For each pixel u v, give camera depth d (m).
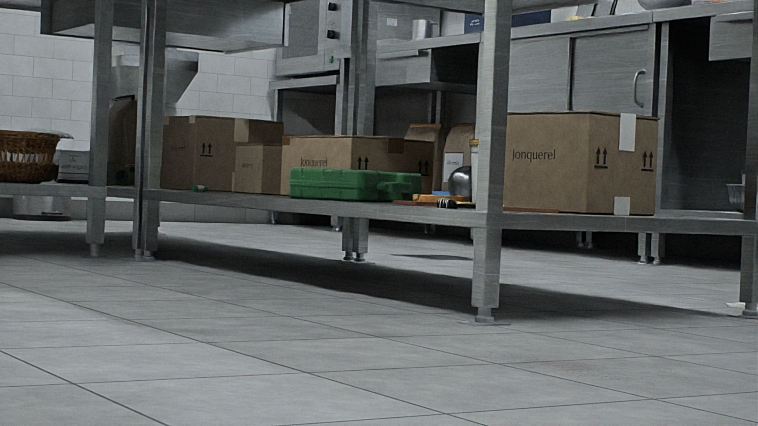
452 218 2.360
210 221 6.966
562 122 2.518
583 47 4.957
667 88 4.554
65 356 1.667
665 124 4.555
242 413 1.315
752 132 2.664
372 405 1.398
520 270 3.928
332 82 6.489
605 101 4.846
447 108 6.796
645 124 2.582
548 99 5.089
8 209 6.375
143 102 3.621
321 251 4.521
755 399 1.560
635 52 4.719
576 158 2.490
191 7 4.286
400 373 1.647
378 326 2.187
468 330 2.186
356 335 2.042
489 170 2.277
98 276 2.989
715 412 1.451
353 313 2.389
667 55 4.548
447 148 6.105
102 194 3.629
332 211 2.722
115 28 4.253
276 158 3.520
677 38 4.662
